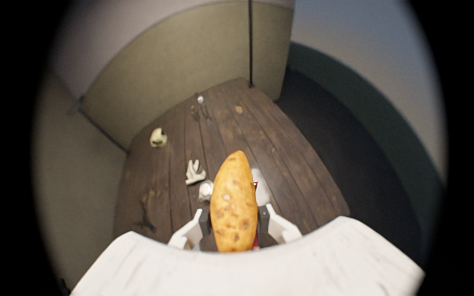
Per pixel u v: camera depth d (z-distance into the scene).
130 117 0.723
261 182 0.366
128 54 0.376
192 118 0.620
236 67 1.037
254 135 0.482
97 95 0.322
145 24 0.323
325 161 1.097
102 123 0.485
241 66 1.050
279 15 0.670
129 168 0.482
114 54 0.284
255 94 0.677
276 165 0.392
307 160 0.383
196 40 0.649
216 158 0.441
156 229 0.294
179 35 0.545
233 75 1.100
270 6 0.583
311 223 0.262
